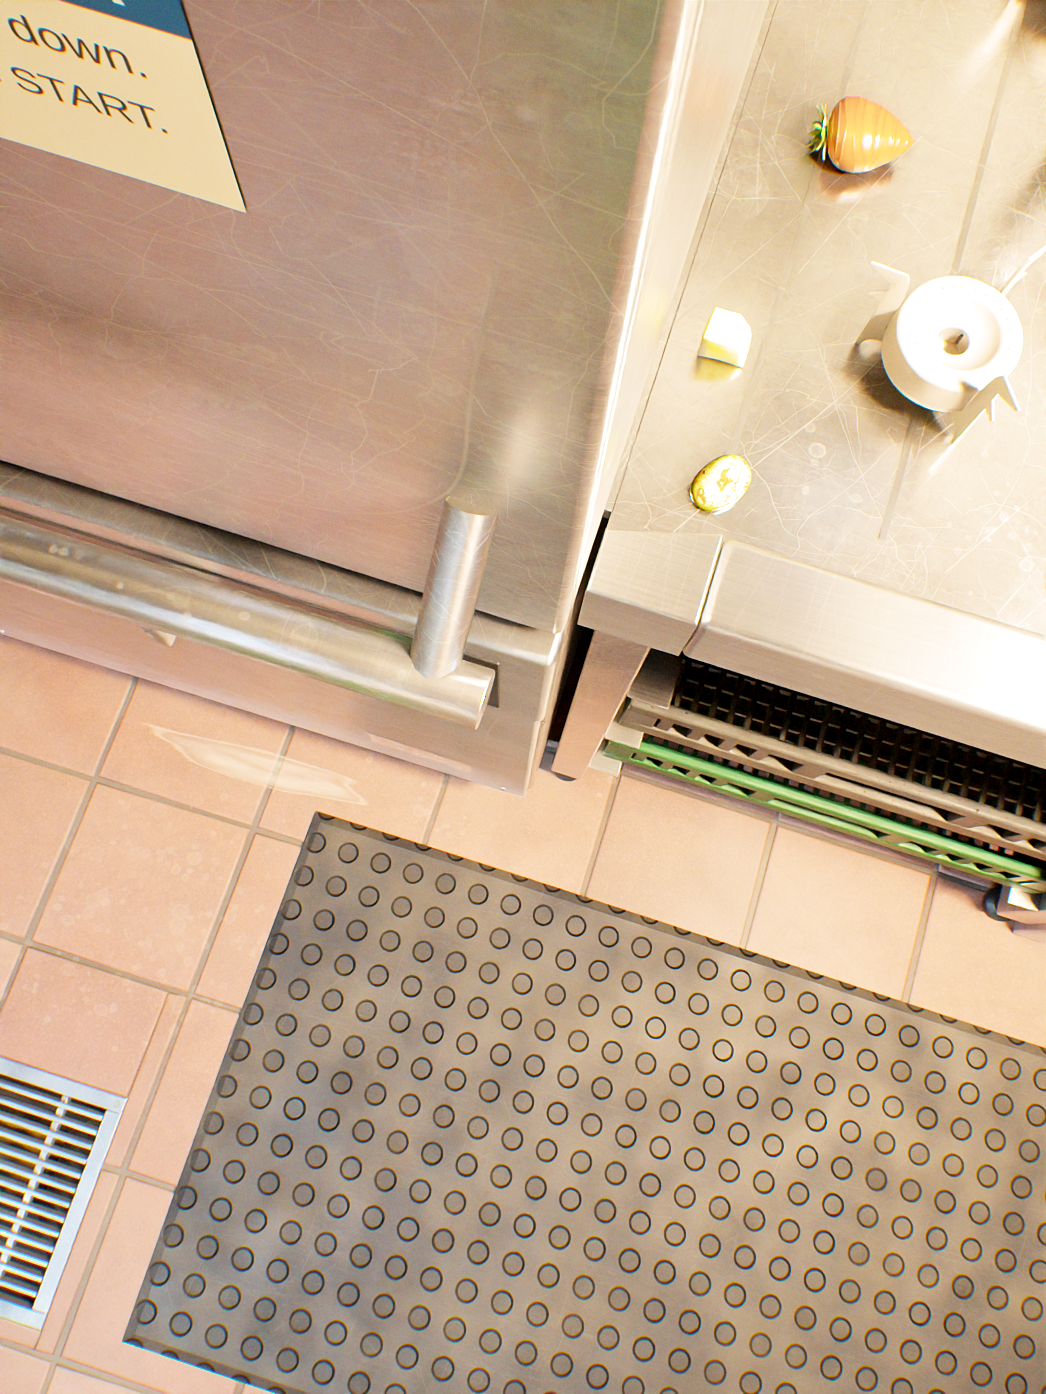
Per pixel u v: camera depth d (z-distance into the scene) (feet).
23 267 1.202
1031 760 2.077
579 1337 4.322
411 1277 4.342
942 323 1.994
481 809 4.748
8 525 1.575
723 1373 4.317
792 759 3.347
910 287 2.141
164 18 0.761
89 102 0.879
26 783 4.694
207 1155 4.403
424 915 4.627
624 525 2.016
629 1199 4.433
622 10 0.643
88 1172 4.388
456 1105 4.479
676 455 2.049
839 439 2.068
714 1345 4.336
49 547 1.564
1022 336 1.964
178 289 1.142
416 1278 4.342
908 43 2.258
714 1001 4.604
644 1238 4.406
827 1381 4.325
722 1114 4.514
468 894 4.652
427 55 0.724
